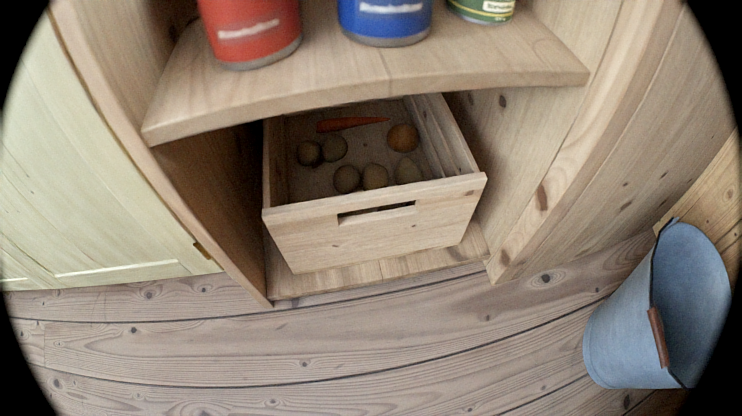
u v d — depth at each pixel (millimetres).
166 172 276
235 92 244
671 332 444
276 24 232
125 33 195
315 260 560
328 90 245
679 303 441
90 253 440
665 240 416
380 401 517
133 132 222
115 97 191
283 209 434
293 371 547
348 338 582
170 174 284
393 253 594
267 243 631
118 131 215
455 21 299
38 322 540
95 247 429
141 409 475
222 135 472
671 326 451
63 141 253
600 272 622
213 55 279
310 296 626
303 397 521
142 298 612
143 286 627
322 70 253
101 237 411
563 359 531
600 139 280
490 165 554
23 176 260
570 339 551
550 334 562
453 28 290
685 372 322
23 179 263
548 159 381
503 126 481
